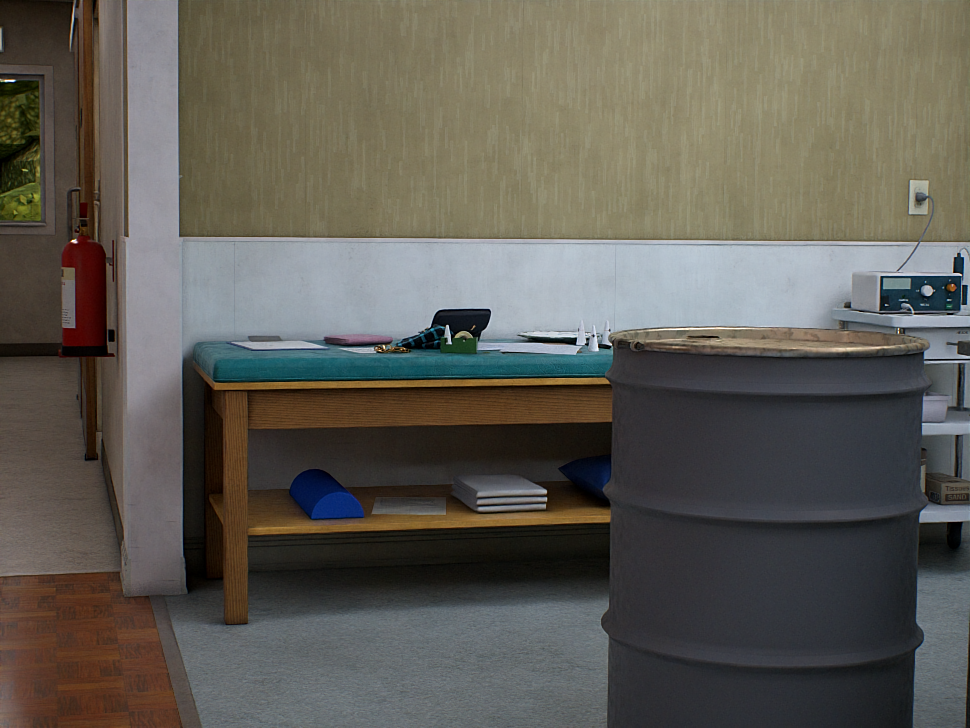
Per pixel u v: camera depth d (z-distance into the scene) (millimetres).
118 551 5547
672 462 3185
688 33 5485
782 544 3115
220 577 5150
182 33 5092
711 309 5575
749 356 3092
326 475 5029
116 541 5716
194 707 3790
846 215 5675
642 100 5466
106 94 6559
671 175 5511
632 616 3292
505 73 5347
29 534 5825
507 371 4685
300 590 4997
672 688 3213
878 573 3177
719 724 3166
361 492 5174
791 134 5602
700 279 5557
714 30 5506
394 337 5320
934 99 5719
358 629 4532
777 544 3115
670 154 5504
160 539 4901
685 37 5484
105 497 6602
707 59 5509
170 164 4821
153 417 4868
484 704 3845
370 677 4061
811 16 5585
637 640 3266
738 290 5593
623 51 5436
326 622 4606
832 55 5615
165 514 4899
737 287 5591
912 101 5700
